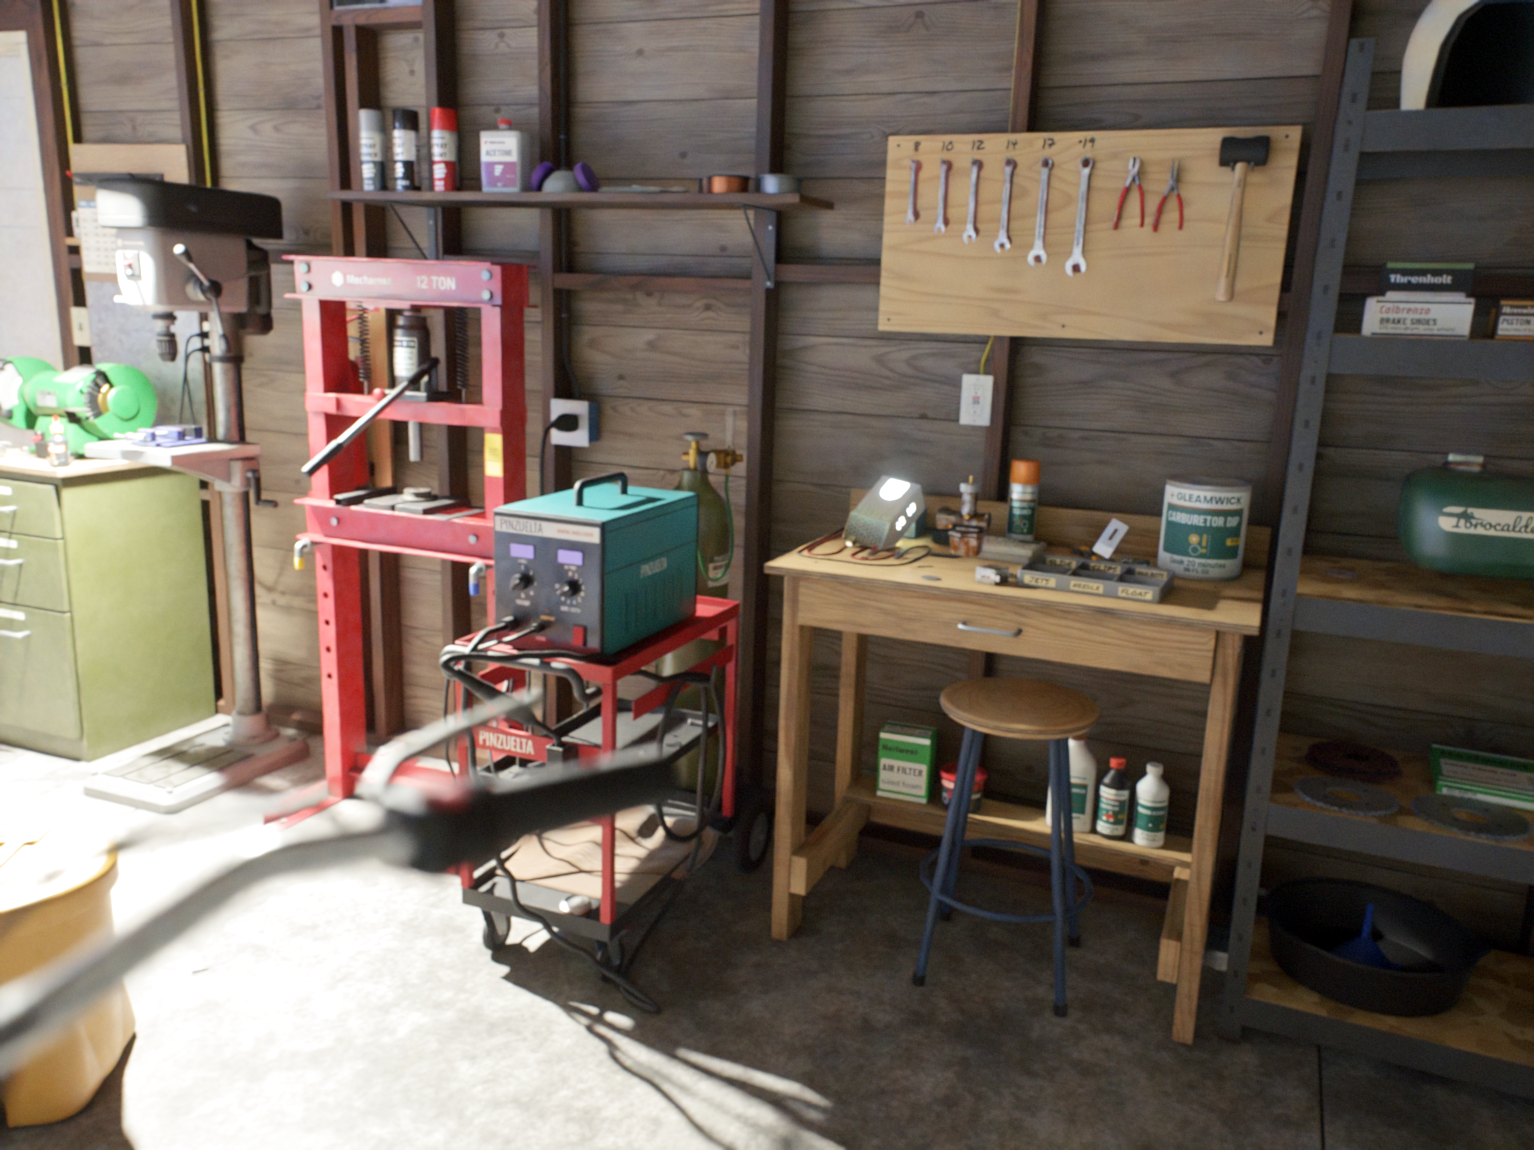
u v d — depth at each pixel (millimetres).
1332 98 2427
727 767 2889
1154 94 2628
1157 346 2722
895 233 2793
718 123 3021
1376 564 2498
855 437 3038
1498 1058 2214
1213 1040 2393
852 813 2908
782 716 2584
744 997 2471
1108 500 2827
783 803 2624
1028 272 2694
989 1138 2086
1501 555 2136
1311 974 2380
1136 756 2917
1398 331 2128
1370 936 2462
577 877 2626
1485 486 2154
